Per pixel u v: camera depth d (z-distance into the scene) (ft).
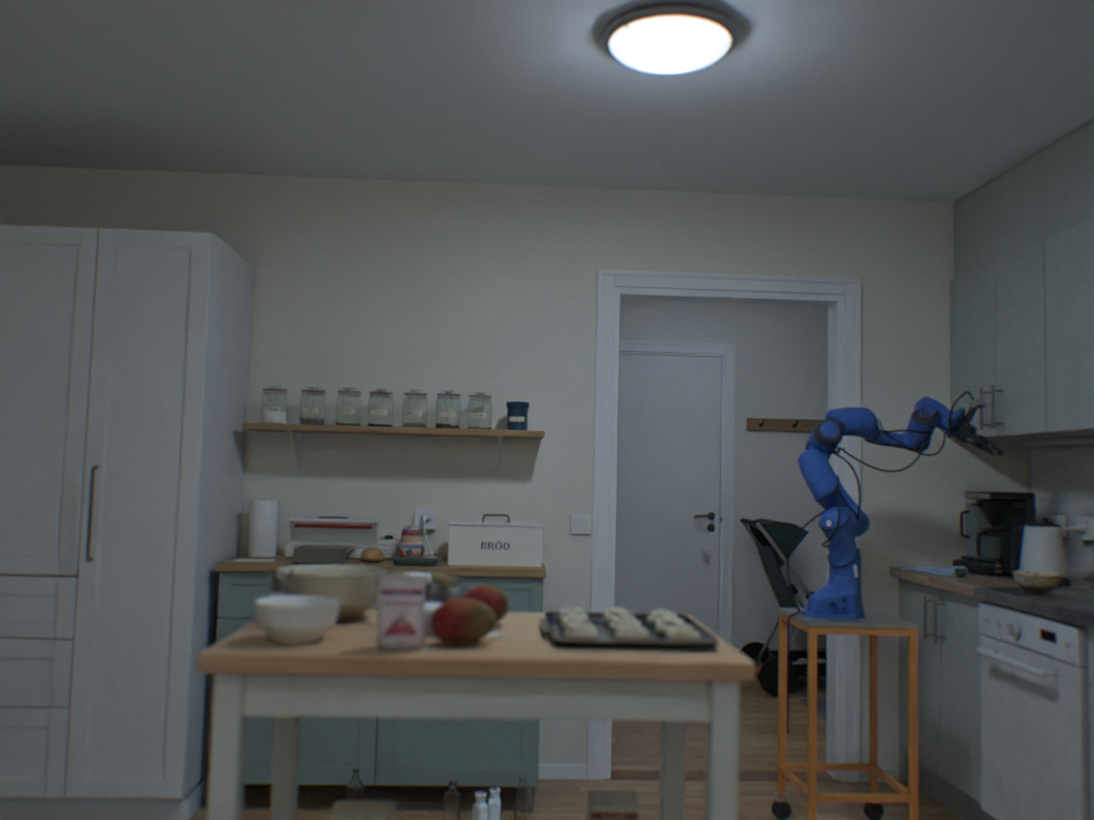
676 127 11.387
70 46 9.592
